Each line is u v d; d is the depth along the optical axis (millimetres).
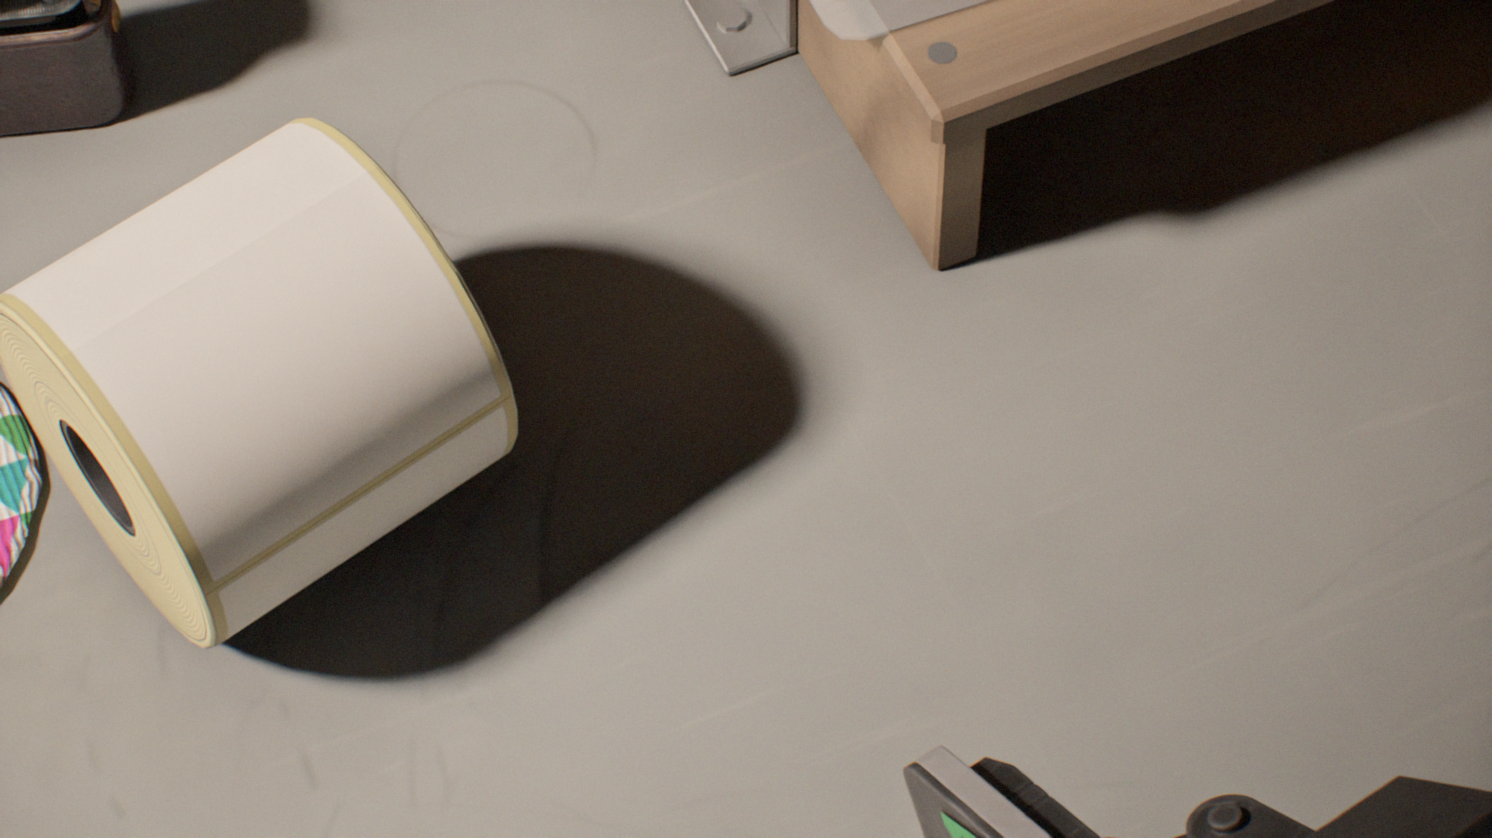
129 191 740
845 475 683
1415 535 669
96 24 726
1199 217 725
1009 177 734
